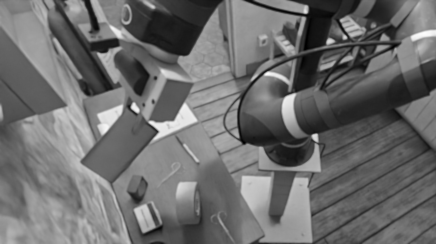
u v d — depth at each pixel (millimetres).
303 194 1778
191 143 982
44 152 536
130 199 860
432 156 2045
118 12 2496
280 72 752
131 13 347
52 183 509
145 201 862
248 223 861
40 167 496
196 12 368
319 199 1785
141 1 337
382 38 2007
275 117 640
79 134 814
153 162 931
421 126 2035
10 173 385
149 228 807
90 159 496
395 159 1999
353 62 2474
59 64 985
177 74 412
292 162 1054
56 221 463
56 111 722
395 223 1755
